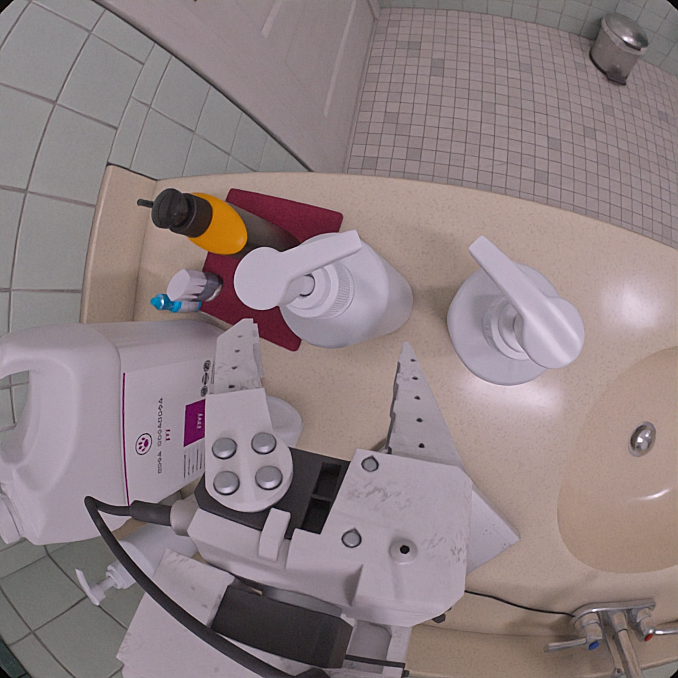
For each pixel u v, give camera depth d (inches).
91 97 10.66
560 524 12.89
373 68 44.02
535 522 12.18
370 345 13.84
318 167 36.96
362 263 7.26
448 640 12.64
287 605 2.29
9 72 5.81
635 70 29.75
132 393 9.71
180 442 12.59
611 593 10.74
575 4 25.36
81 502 7.77
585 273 11.11
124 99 12.59
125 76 11.89
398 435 3.85
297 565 2.52
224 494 2.77
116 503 9.20
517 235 11.84
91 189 13.01
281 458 3.10
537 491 12.14
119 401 9.16
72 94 9.57
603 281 10.88
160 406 11.15
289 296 5.02
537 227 11.57
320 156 36.71
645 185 33.39
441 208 12.63
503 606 12.65
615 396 15.55
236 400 3.63
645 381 14.78
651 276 10.09
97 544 14.75
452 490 3.00
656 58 25.67
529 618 12.21
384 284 7.27
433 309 13.03
